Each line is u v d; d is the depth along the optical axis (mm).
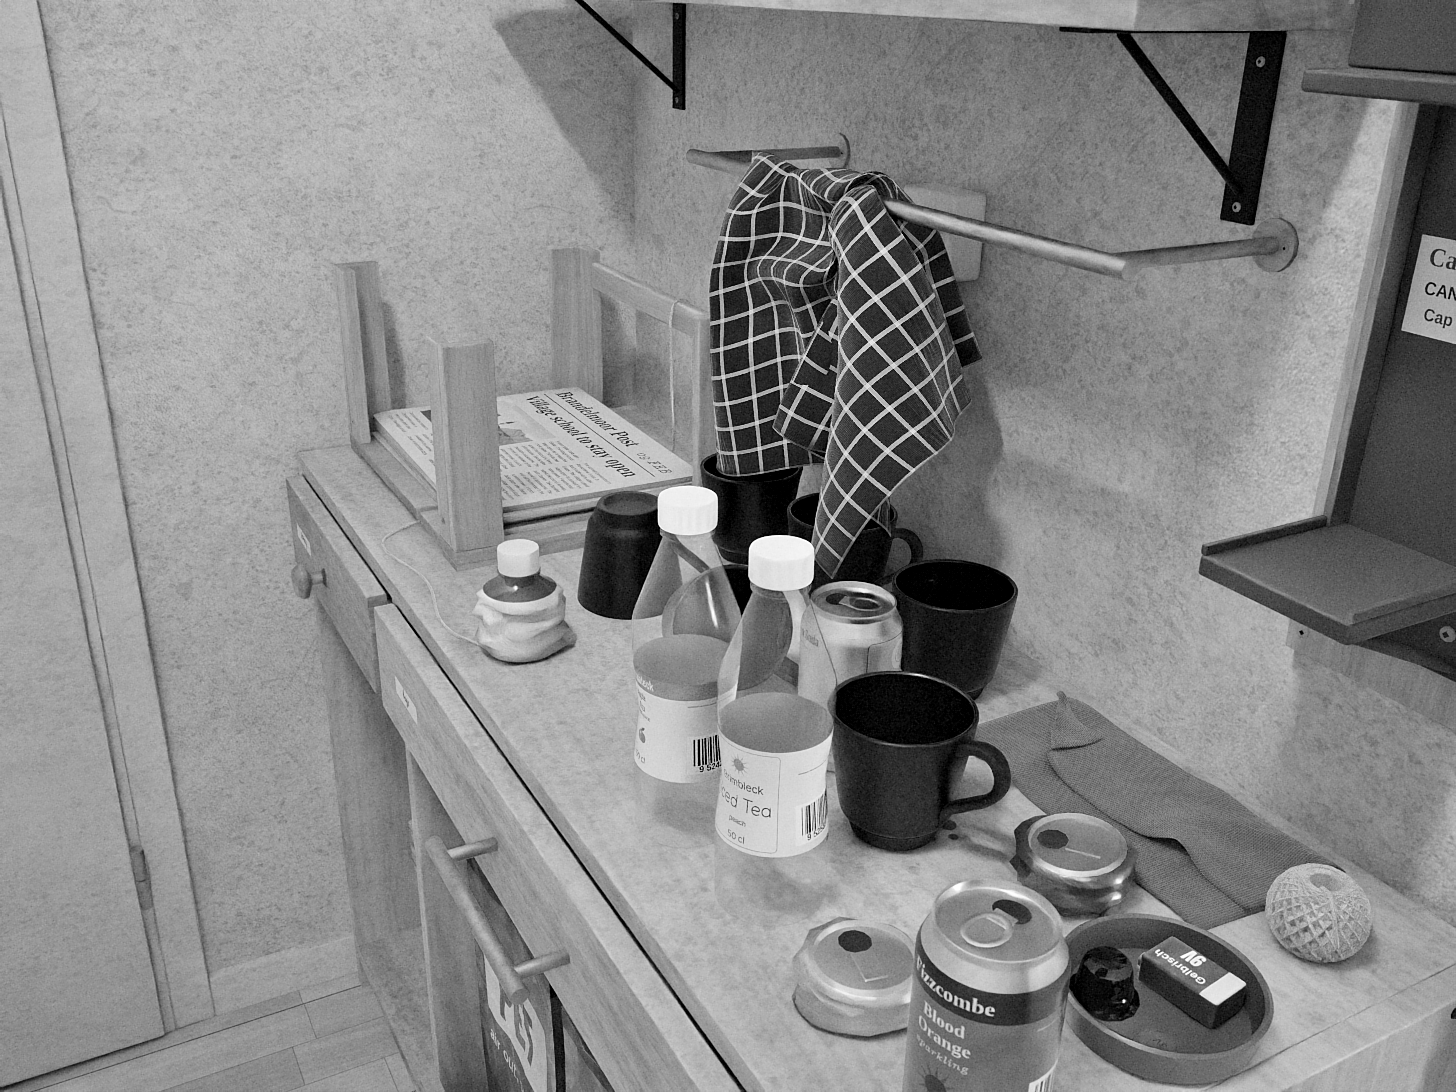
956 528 1109
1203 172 821
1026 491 1022
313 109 1340
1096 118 891
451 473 1116
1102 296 915
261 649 1519
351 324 1350
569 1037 1033
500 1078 1255
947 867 782
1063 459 978
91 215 1278
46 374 1295
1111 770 877
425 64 1377
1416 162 667
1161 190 852
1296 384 788
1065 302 948
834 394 968
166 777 1504
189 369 1372
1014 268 989
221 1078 1557
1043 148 940
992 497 1059
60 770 1429
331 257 1400
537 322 1539
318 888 1669
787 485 1140
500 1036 1232
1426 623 718
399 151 1395
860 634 826
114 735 1457
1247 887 766
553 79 1447
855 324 871
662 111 1442
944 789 769
